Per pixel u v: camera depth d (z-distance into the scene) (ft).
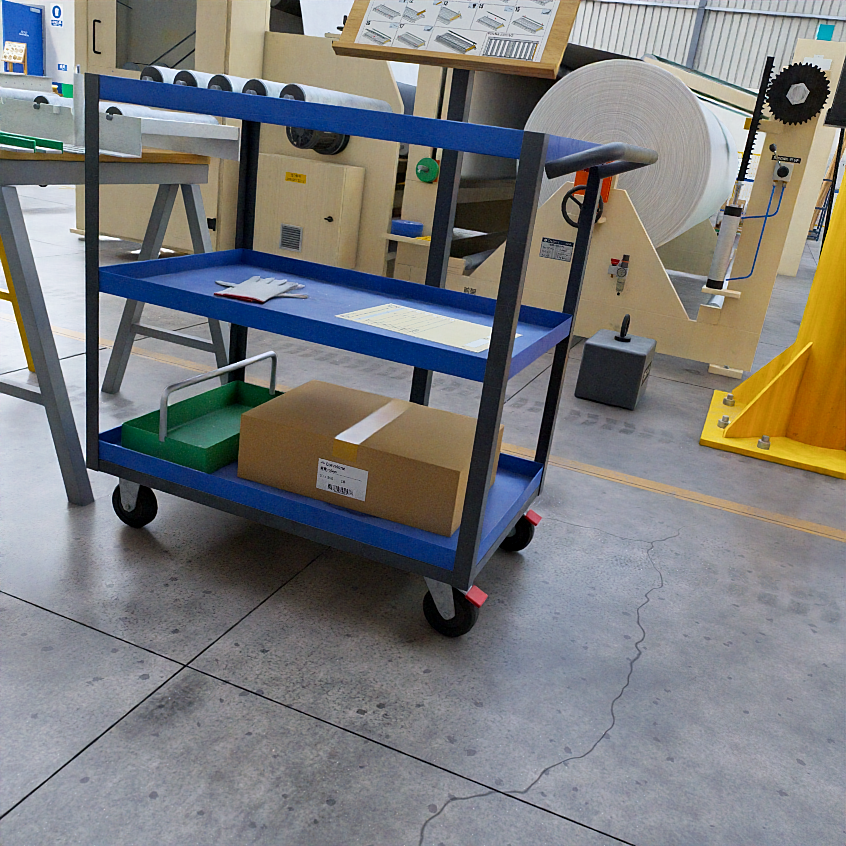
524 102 16.059
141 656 4.329
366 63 12.762
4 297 8.182
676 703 4.542
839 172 47.847
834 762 4.248
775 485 7.964
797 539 6.831
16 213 5.396
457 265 13.195
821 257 8.881
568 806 3.727
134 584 4.951
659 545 6.386
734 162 18.447
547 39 5.578
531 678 4.585
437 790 3.716
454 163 6.344
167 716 3.936
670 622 5.336
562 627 5.114
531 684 4.534
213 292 5.316
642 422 9.321
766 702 4.657
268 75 13.425
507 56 5.620
